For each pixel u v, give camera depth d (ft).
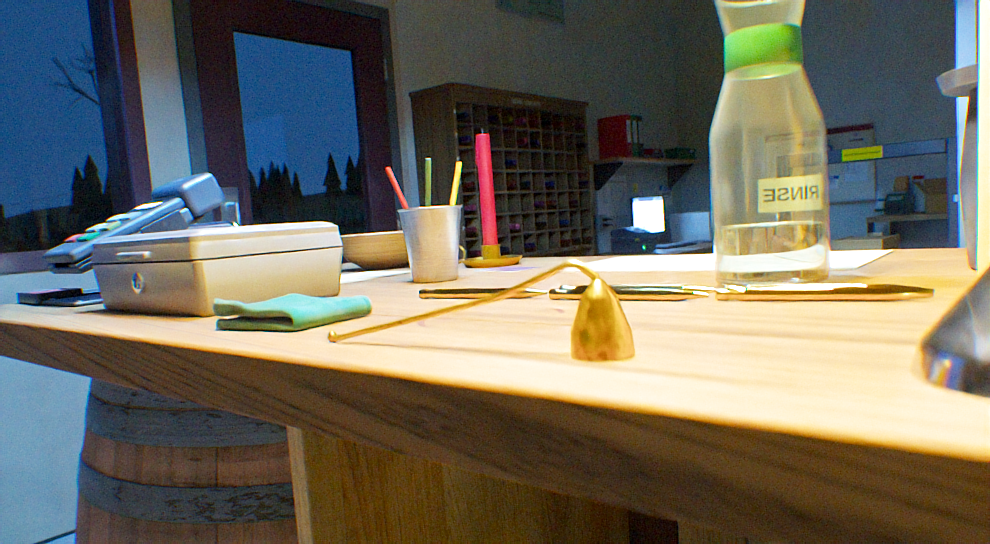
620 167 17.160
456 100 11.292
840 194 17.039
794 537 0.750
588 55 16.042
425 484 2.028
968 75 1.758
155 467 2.345
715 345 1.163
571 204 13.879
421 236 2.726
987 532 0.635
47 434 7.689
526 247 12.798
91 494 2.521
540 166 13.107
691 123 19.326
